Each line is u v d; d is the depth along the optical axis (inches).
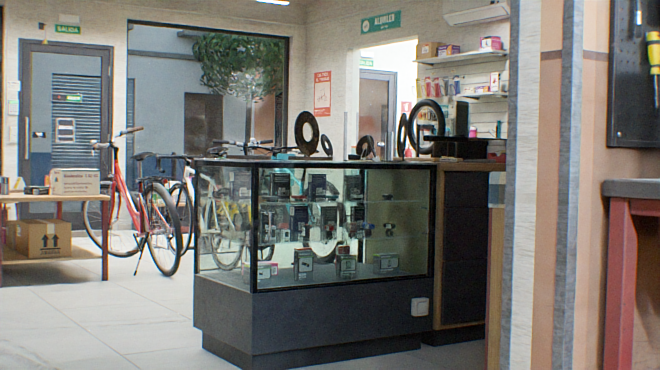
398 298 145.10
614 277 72.19
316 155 411.61
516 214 76.44
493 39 292.68
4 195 215.87
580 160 71.61
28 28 341.79
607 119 73.19
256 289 128.73
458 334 156.46
